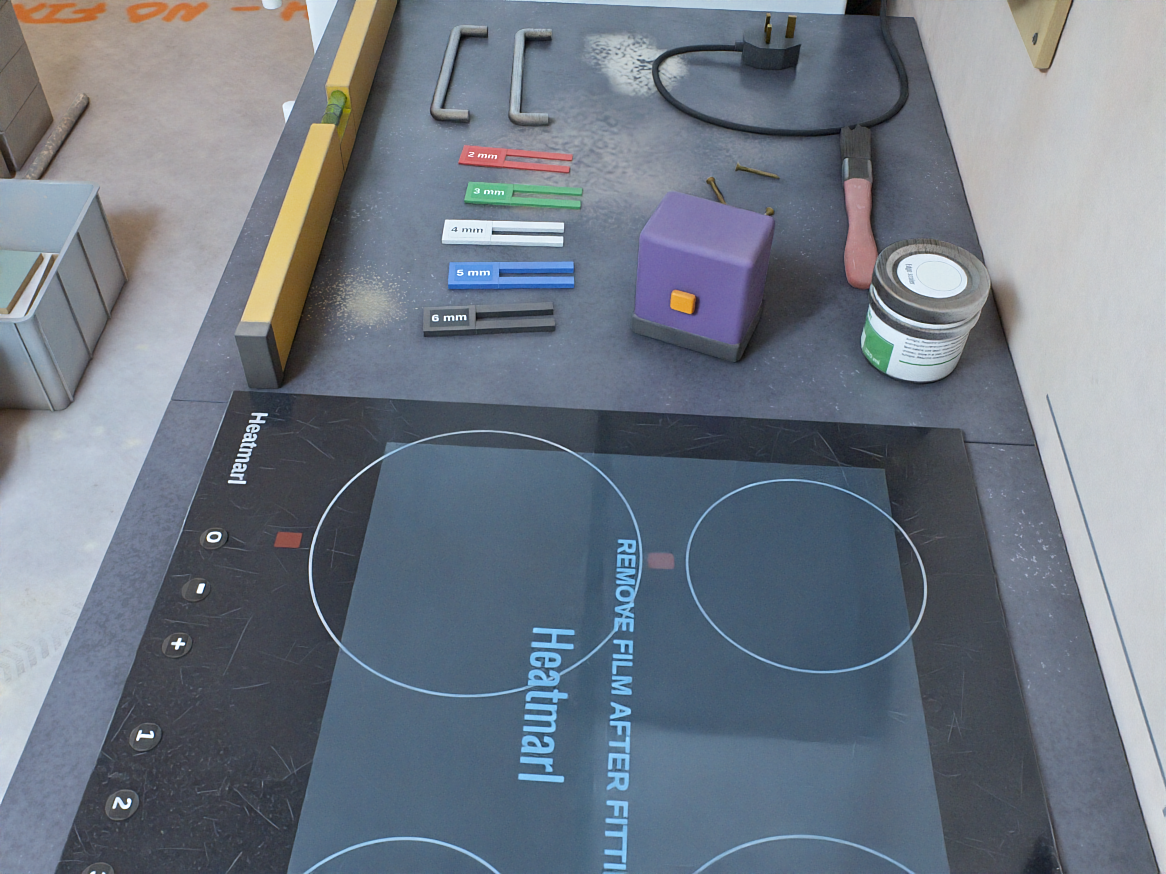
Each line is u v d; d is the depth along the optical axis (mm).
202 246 2407
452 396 836
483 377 850
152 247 2403
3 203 2215
